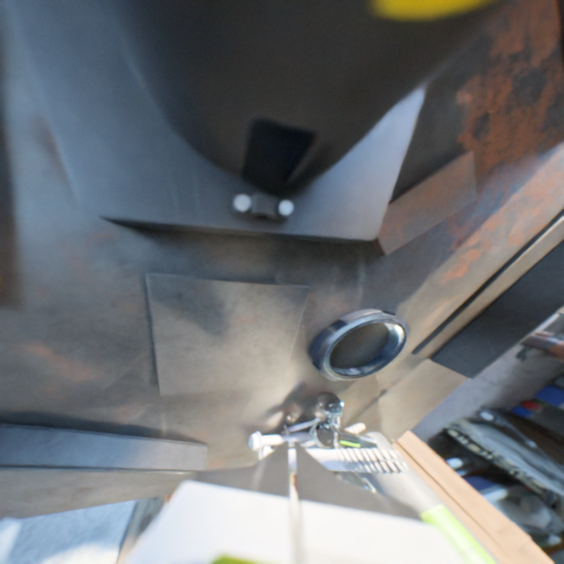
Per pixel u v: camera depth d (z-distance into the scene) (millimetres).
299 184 69
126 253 78
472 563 135
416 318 150
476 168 100
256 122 58
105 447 116
